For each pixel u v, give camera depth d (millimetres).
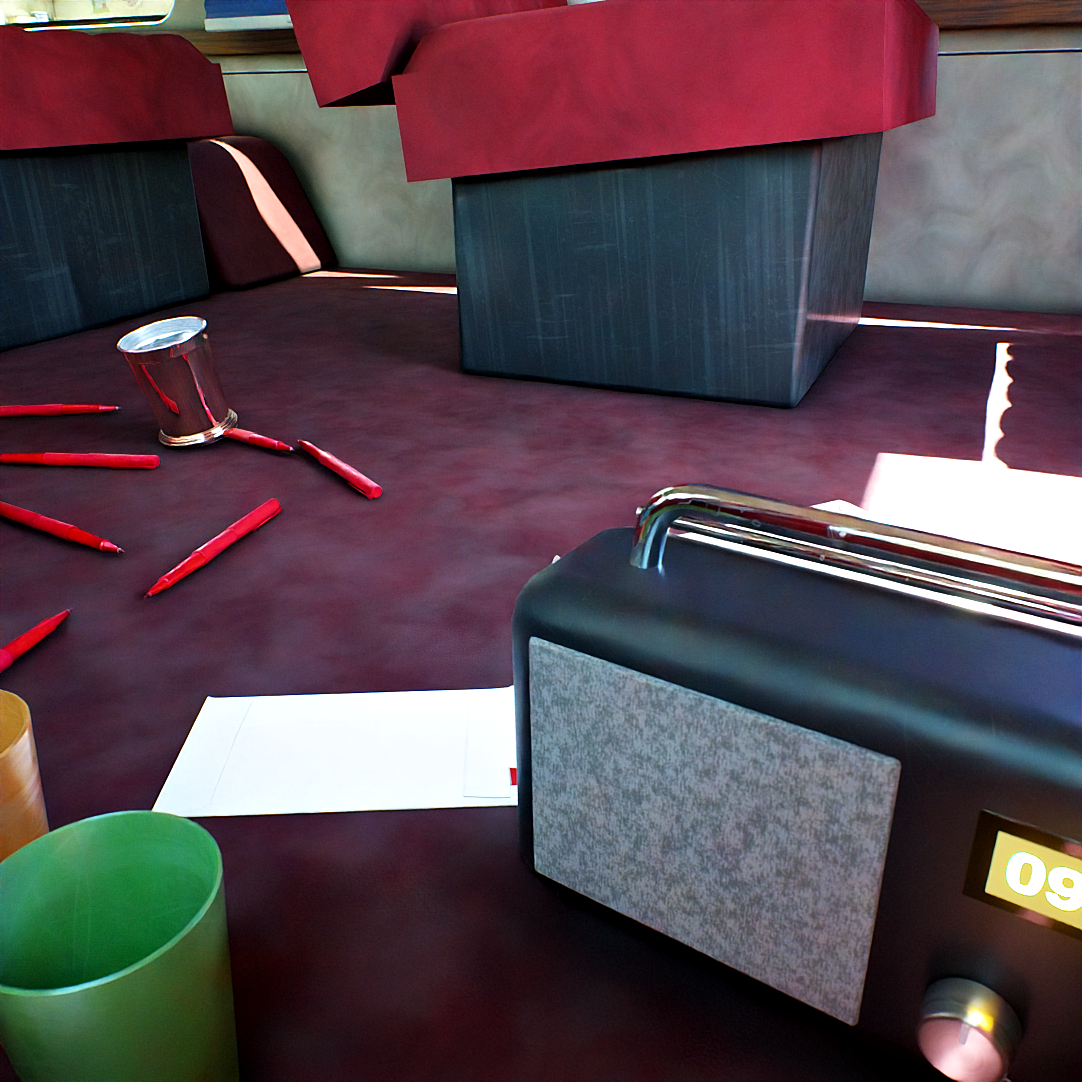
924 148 1478
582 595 346
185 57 1483
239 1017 369
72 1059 274
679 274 1039
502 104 1007
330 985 381
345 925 409
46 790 491
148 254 1530
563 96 978
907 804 287
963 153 1459
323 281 1816
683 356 1073
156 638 627
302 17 1072
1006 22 1356
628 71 943
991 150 1443
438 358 1275
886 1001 318
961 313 1483
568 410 1060
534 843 389
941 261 1524
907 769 283
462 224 1121
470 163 1046
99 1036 272
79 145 1331
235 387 1163
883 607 329
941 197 1494
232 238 1734
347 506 823
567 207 1062
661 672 324
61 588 693
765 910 331
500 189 1086
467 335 1174
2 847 365
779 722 302
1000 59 1394
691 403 1077
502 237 1107
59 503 838
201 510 820
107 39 1381
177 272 1589
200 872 325
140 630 637
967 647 305
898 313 1490
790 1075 344
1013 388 1112
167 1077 292
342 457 934
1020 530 759
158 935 343
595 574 355
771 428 994
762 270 1002
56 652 613
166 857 331
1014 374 1165
